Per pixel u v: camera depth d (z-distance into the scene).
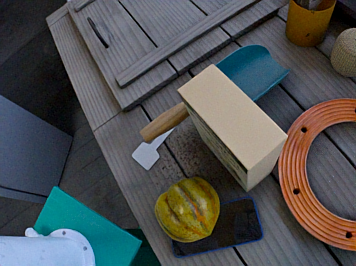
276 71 0.471
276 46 0.494
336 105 0.403
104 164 1.462
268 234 0.375
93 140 1.540
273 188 0.399
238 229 0.380
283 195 0.372
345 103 0.400
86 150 1.526
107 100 0.540
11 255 0.264
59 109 1.704
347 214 0.356
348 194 0.366
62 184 1.480
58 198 0.461
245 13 0.518
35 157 1.277
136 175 0.462
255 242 0.375
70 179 1.480
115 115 0.522
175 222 0.325
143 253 0.612
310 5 0.401
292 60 0.474
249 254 0.371
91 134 1.560
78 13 0.658
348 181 0.373
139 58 0.537
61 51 0.642
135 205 0.441
